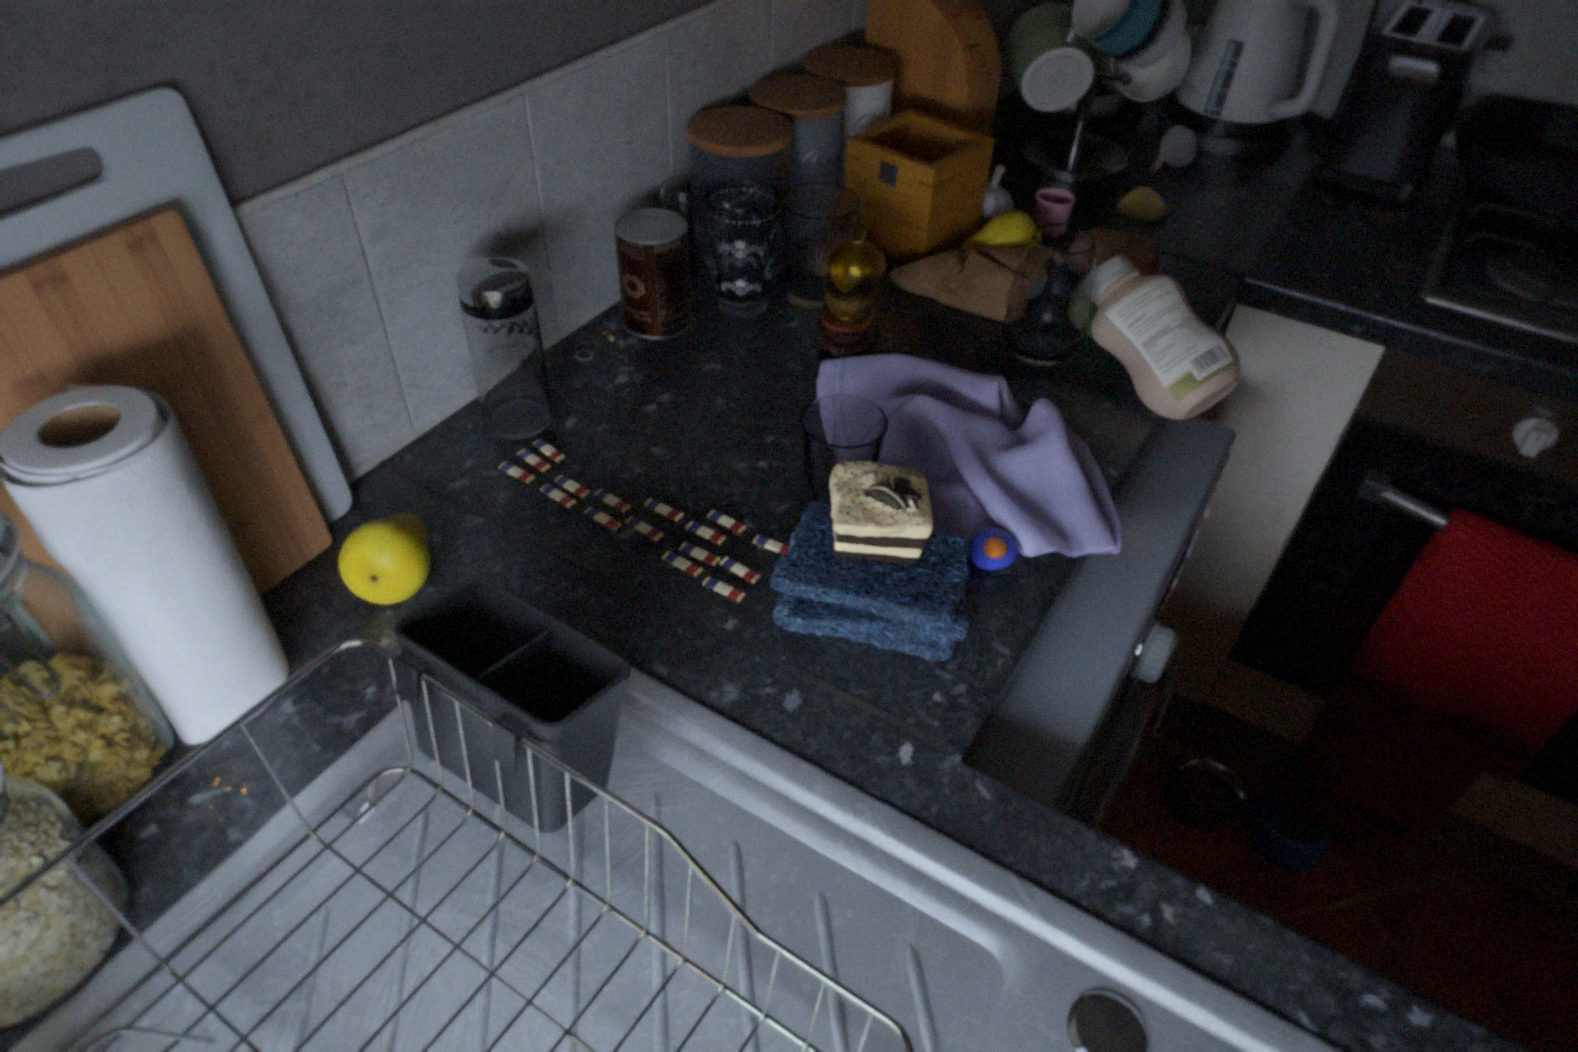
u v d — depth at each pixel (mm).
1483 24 1375
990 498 895
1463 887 1659
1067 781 795
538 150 964
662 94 1089
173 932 611
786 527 893
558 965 585
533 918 639
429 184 869
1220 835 1712
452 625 658
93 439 615
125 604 622
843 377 1013
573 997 602
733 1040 591
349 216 813
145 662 661
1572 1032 1497
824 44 1336
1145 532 1001
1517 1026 1500
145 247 660
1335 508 1384
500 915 640
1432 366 1217
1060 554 881
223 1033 583
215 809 676
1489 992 1536
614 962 621
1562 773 1435
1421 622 1331
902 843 672
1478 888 1659
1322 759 1587
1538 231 1357
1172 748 1836
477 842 675
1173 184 1431
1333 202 1407
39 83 603
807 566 795
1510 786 1500
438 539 867
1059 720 833
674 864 669
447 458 945
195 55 672
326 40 747
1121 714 1053
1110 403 1045
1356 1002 610
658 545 871
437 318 936
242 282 740
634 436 978
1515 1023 1504
